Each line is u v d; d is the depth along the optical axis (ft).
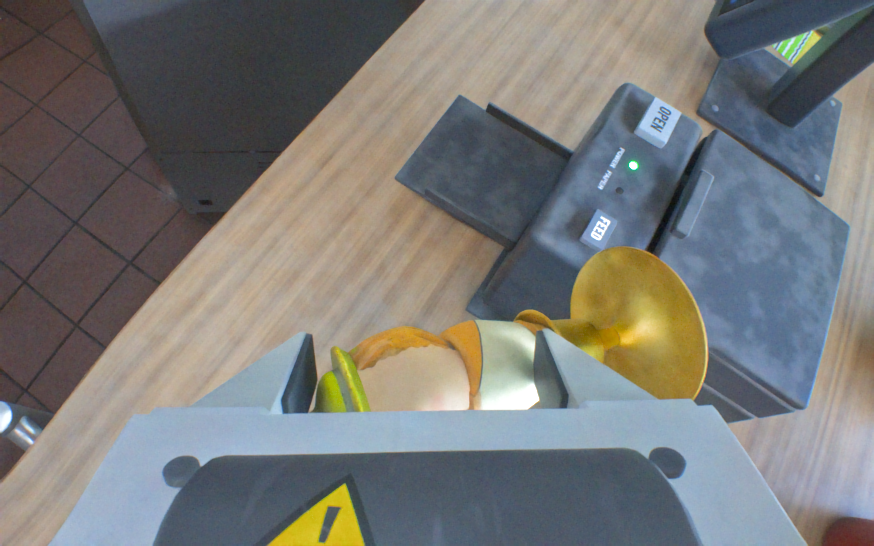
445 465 0.204
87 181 4.389
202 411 0.379
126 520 0.242
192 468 0.270
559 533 0.171
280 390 0.427
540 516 0.176
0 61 4.669
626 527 0.172
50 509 1.026
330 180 1.406
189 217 4.424
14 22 4.843
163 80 2.910
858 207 1.693
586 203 0.987
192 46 2.706
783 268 1.004
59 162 4.407
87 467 1.071
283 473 0.199
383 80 1.550
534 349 0.535
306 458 0.215
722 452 0.289
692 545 0.165
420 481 0.193
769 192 1.065
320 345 1.246
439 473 0.198
